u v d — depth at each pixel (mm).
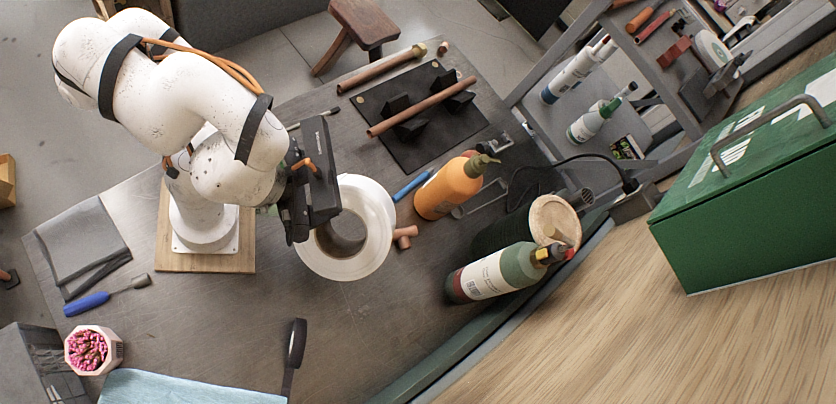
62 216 778
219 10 1805
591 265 642
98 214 795
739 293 251
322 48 2132
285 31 2156
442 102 977
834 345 133
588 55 828
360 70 1002
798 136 196
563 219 651
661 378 256
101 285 770
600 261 624
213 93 416
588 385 336
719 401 184
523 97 1019
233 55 2070
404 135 907
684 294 329
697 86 635
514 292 765
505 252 620
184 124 440
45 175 1761
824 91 202
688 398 211
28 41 2033
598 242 723
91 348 691
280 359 748
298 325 696
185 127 444
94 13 2127
